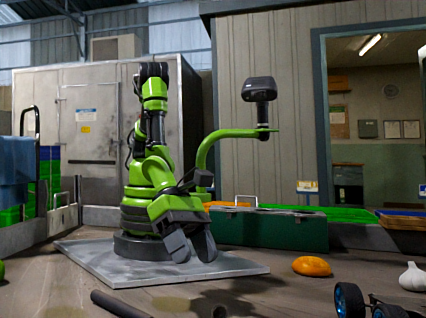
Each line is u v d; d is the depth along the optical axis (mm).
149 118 852
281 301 787
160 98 856
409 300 654
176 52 9093
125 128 6757
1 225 4495
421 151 7003
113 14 9886
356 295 660
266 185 4219
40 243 1264
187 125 6821
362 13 3960
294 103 4160
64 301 786
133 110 6720
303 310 743
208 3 4480
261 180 4242
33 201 4895
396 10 3850
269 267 1013
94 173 6838
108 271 923
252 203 4263
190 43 9052
